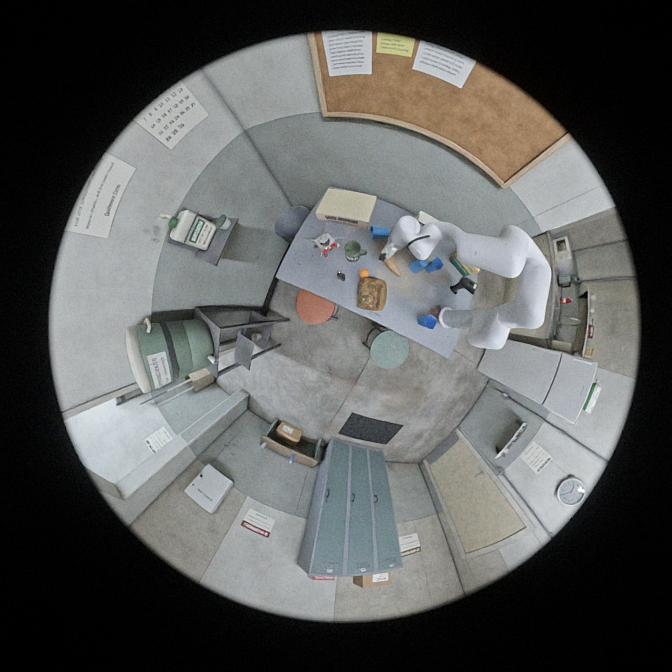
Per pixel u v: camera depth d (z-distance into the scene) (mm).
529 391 430
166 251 210
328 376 1482
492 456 566
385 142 194
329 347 1439
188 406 913
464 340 1330
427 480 1163
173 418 582
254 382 1578
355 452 1420
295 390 1538
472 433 1129
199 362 424
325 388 1505
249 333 1155
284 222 904
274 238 973
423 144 142
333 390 1502
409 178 339
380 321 652
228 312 861
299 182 565
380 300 561
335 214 530
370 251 612
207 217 332
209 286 587
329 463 1127
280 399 1578
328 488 778
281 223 882
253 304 1158
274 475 885
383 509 565
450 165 171
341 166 390
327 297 654
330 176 480
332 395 1513
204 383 1390
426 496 843
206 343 471
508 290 1100
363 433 1569
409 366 1413
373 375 1450
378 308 588
